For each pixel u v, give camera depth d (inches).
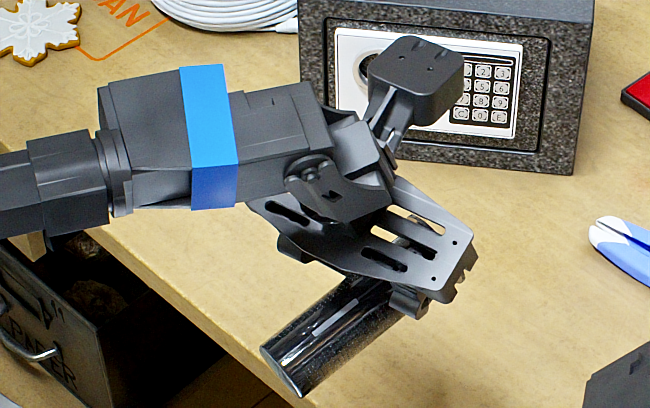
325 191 31.71
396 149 34.69
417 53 35.35
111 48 53.54
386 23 46.28
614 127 52.17
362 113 48.87
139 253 47.22
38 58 52.71
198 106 30.48
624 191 50.17
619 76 53.94
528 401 44.30
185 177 30.36
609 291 47.27
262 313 45.92
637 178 50.60
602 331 46.19
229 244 47.68
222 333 45.68
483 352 45.41
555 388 44.67
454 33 46.35
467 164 50.44
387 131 34.75
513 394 44.44
